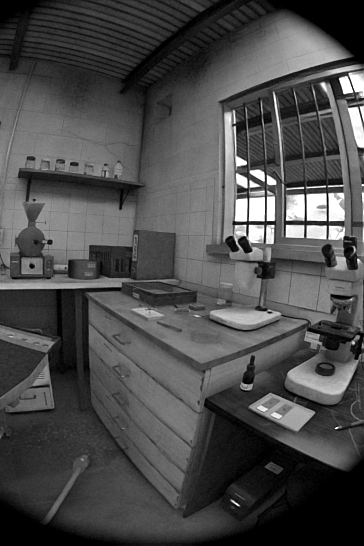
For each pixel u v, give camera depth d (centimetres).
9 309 175.2
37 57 151.6
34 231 139.4
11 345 82.9
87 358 213.7
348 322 60.8
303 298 97.4
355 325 60.0
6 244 170.2
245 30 107.5
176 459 67.6
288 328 85.3
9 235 170.9
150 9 104.7
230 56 123.4
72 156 190.9
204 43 138.4
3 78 144.6
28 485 71.4
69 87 178.4
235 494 64.5
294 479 44.6
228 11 87.7
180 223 172.6
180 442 66.6
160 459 75.7
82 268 147.8
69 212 195.0
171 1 95.3
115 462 101.5
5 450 90.6
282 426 42.8
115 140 209.0
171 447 70.4
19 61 147.7
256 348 71.2
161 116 205.6
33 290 185.2
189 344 71.2
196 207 158.8
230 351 66.0
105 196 209.9
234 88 125.3
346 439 32.0
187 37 120.4
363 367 62.4
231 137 143.2
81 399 145.0
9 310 175.2
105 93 197.1
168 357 73.7
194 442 62.3
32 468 84.0
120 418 104.7
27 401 127.4
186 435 64.5
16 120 158.5
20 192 171.8
